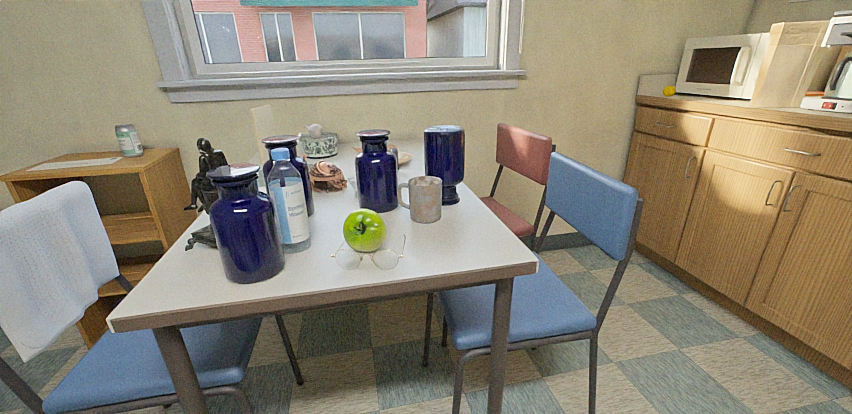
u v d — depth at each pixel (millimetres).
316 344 1548
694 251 1749
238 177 591
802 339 1351
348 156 1493
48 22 1357
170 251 774
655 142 1899
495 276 700
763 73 1426
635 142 2033
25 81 1408
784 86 1384
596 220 952
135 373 816
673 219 1848
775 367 1392
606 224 913
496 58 1814
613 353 1467
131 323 580
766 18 1880
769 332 1538
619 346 1502
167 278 677
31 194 1300
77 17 1369
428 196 847
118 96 1487
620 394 1290
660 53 1923
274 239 659
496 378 863
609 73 1905
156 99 1519
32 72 1402
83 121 1494
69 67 1419
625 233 864
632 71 1928
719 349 1477
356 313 1734
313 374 1400
